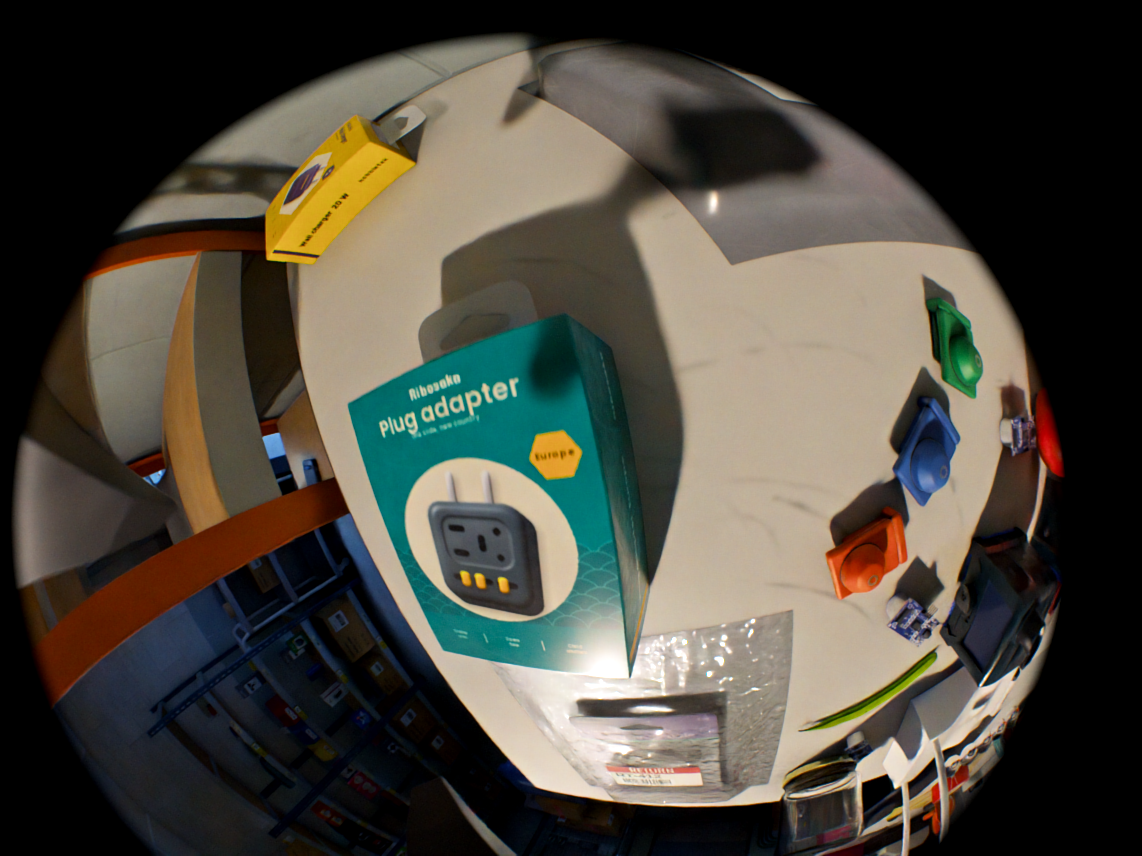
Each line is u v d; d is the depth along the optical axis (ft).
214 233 0.251
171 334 0.502
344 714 6.098
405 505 0.342
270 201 0.308
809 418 0.294
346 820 4.114
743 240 0.220
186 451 0.622
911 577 0.276
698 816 6.417
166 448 1.000
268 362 1.364
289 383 1.827
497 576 0.331
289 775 3.390
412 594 0.732
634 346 0.349
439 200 0.316
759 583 0.406
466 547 0.331
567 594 0.306
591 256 0.310
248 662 4.480
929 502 0.230
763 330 0.275
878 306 0.171
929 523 0.238
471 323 0.411
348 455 0.628
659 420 0.378
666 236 0.261
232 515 0.508
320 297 0.484
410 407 0.286
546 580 0.308
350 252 0.412
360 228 0.378
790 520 0.354
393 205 0.337
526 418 0.249
